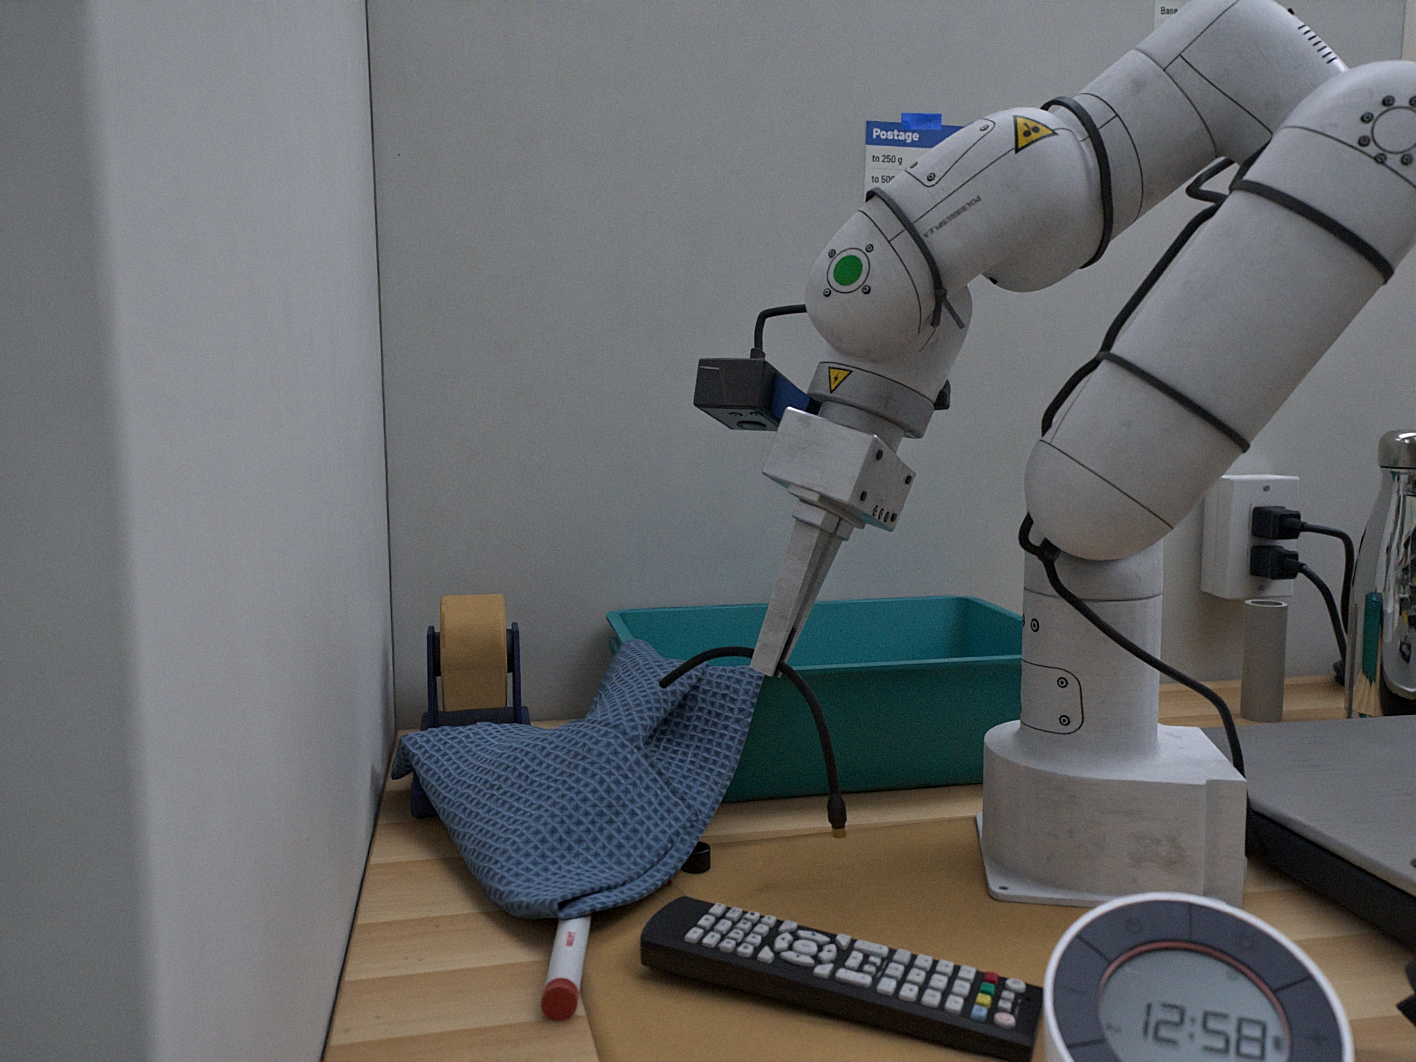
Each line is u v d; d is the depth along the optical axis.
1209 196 0.597
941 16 1.041
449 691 0.884
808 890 0.684
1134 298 0.592
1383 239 0.527
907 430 0.707
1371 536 0.952
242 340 0.385
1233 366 0.544
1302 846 0.675
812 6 1.017
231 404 0.364
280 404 0.456
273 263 0.451
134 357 0.261
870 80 1.035
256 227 0.418
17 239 0.242
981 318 1.081
